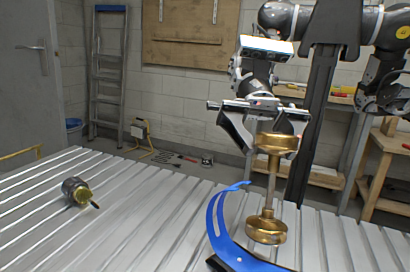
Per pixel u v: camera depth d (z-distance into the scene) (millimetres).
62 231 384
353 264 362
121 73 2591
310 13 664
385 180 1787
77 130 2484
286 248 382
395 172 1964
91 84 2671
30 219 404
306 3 1906
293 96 1680
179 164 2365
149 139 2542
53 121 1468
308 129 760
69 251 349
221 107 371
